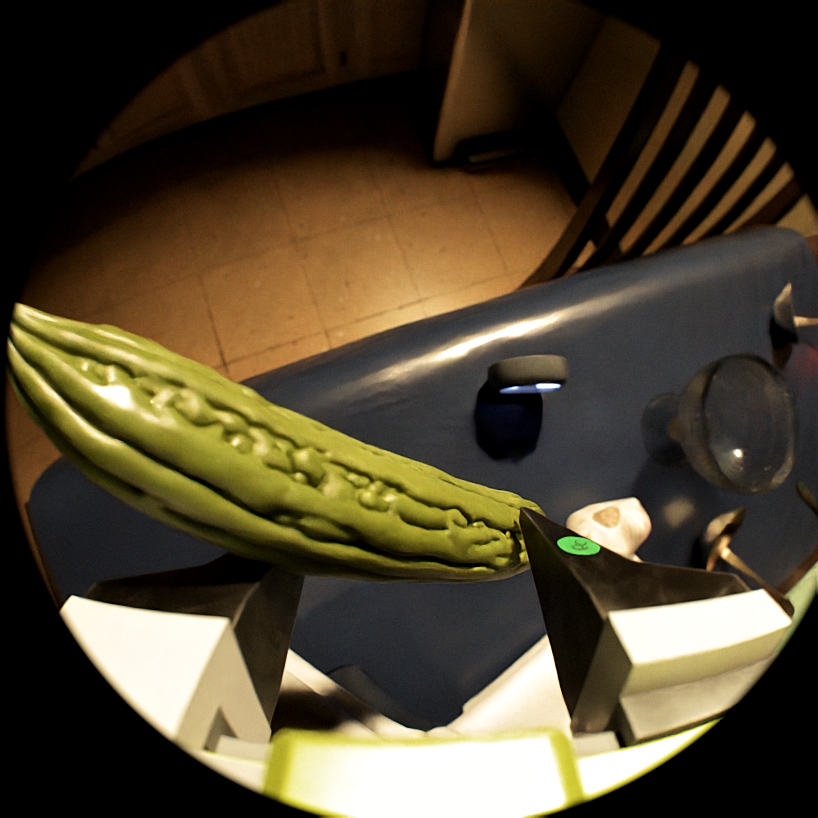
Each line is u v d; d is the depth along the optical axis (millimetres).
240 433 70
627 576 80
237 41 792
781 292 380
